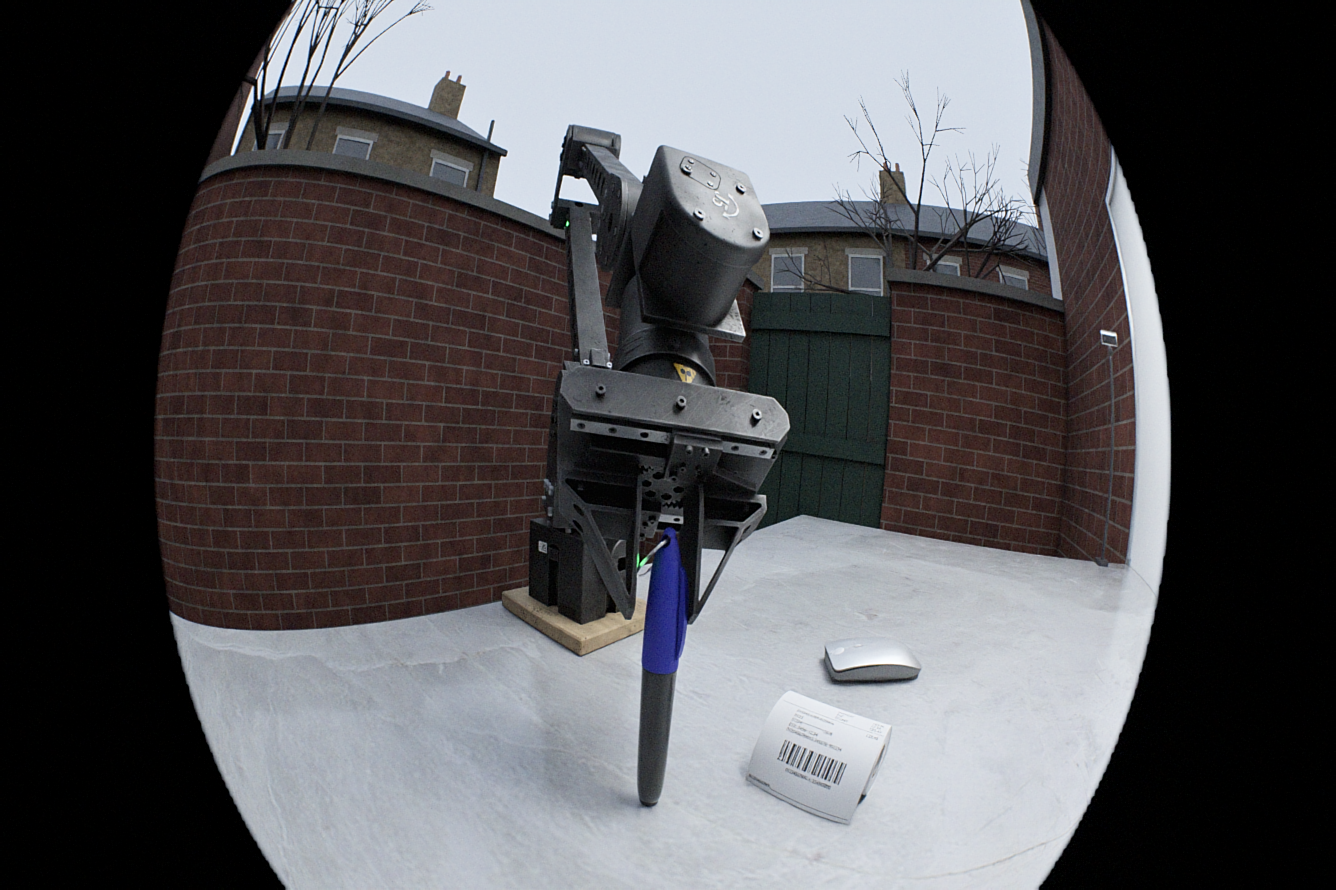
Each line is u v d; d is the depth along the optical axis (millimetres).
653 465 235
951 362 2169
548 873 165
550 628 424
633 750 281
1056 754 161
